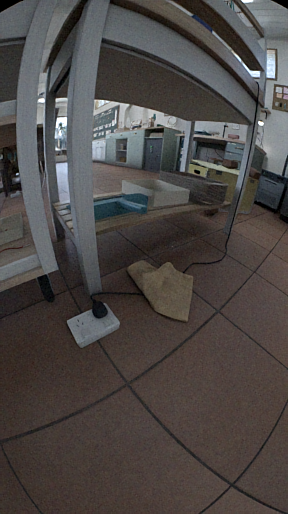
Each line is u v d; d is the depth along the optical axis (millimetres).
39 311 407
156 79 299
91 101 198
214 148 2208
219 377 308
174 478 133
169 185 764
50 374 280
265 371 307
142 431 215
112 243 724
